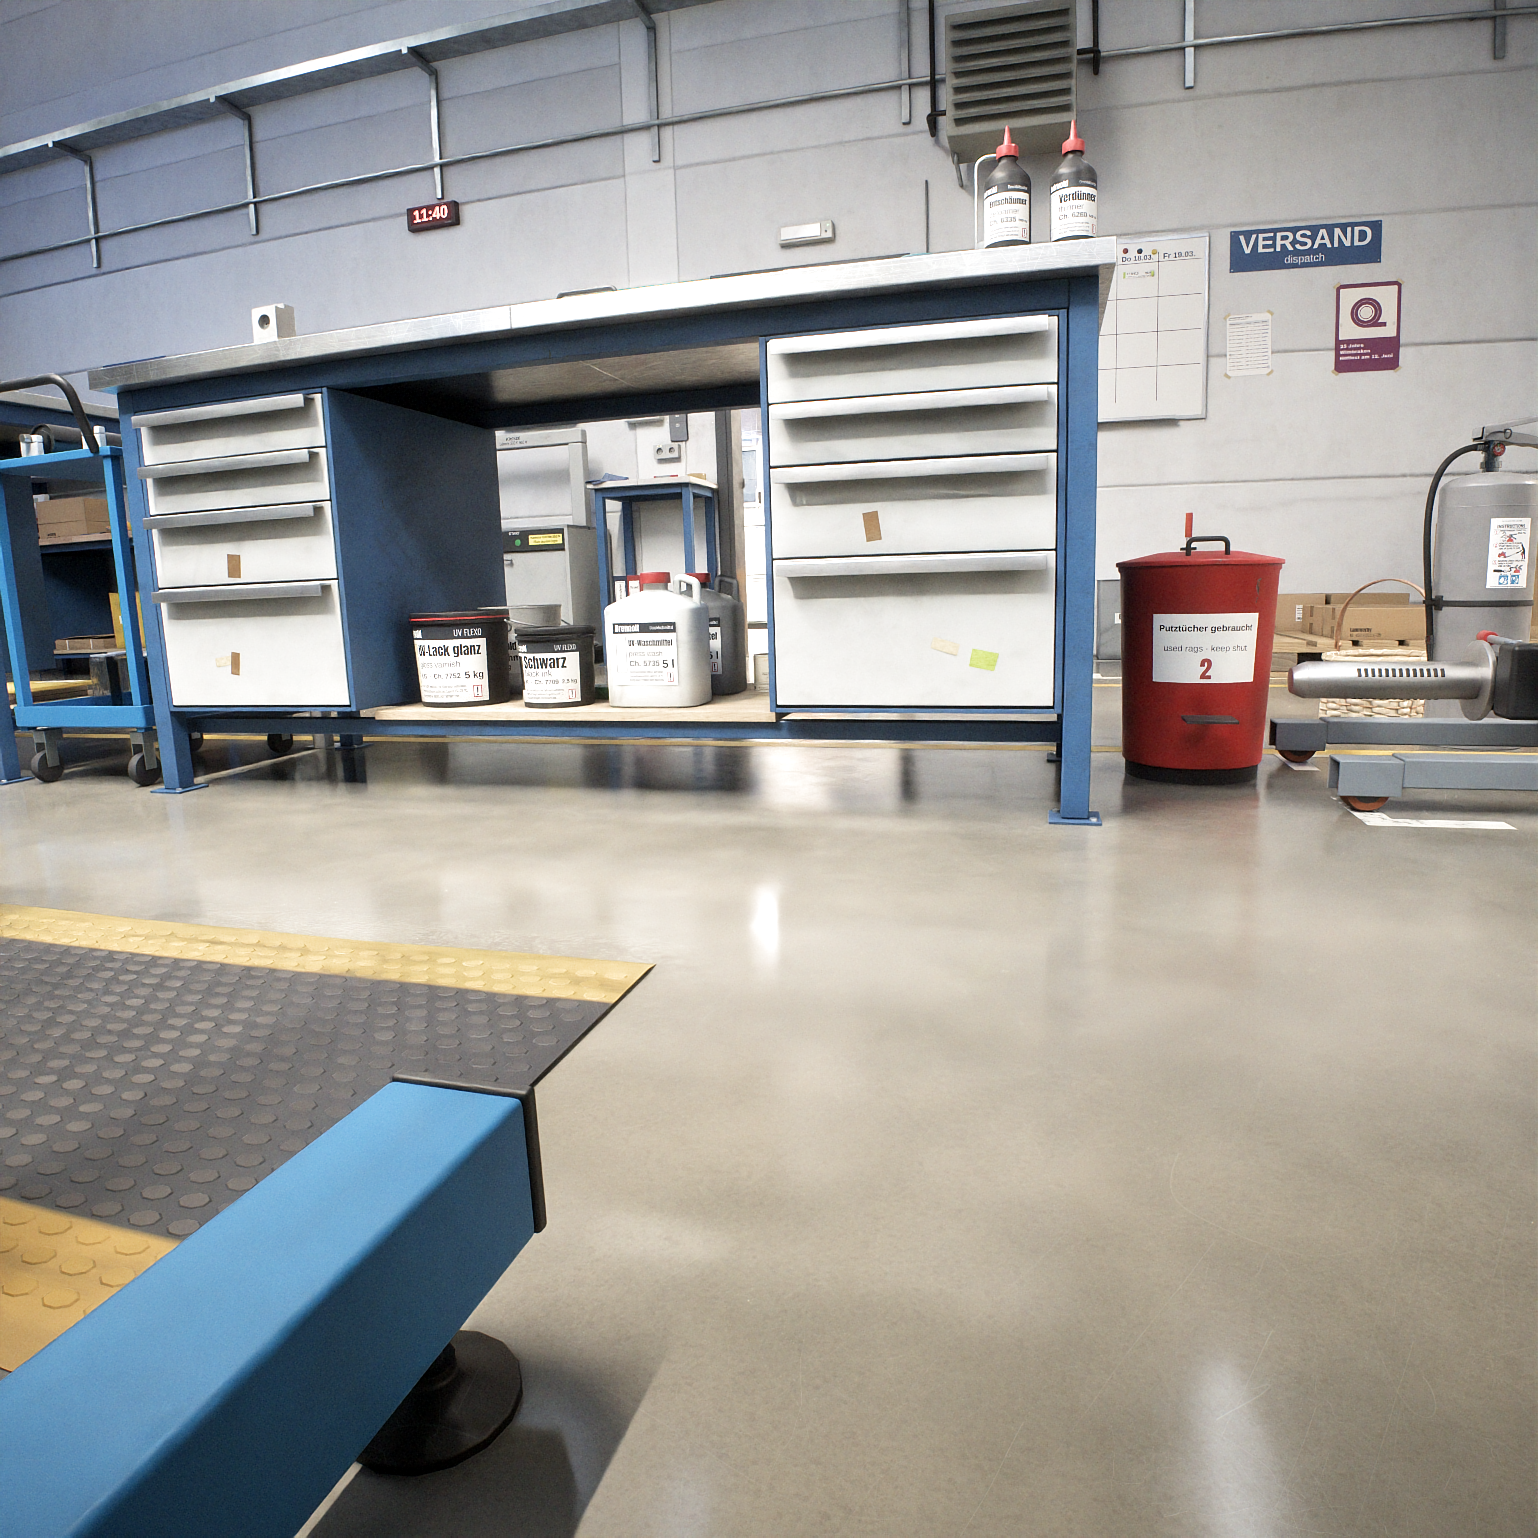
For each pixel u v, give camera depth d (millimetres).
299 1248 371
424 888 1360
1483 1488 400
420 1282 402
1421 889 1213
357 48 5708
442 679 2011
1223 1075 777
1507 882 1225
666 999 966
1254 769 1912
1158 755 1907
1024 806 1749
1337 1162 651
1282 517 4858
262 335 2454
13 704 2480
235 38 5911
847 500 1624
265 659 1998
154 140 6198
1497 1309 505
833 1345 510
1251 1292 534
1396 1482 408
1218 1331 506
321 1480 341
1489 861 1318
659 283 5487
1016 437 1535
